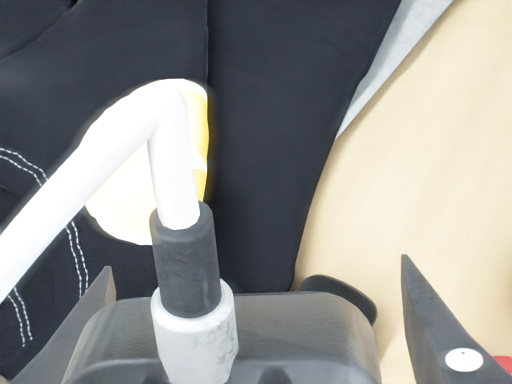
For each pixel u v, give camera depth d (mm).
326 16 817
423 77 811
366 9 815
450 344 287
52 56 800
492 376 276
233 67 804
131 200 742
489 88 810
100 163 140
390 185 784
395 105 804
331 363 167
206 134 767
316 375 168
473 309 757
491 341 750
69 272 739
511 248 772
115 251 732
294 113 784
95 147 139
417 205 780
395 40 818
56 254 740
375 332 750
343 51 801
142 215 735
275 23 817
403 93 807
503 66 816
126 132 139
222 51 808
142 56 786
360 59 799
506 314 757
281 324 178
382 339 749
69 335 299
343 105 789
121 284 731
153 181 146
